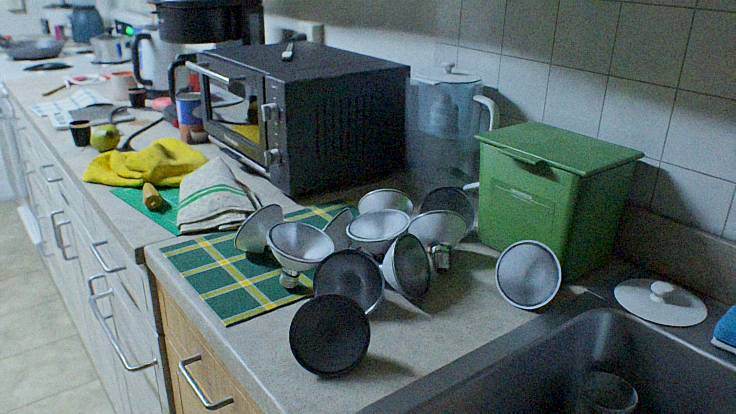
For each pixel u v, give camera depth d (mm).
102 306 1463
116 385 1598
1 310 2338
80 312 1887
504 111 1074
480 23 1071
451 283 858
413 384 652
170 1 1404
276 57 1228
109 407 1860
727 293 809
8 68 2297
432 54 1202
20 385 1943
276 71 1092
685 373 738
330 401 631
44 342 2156
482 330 753
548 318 773
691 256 839
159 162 1169
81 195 1322
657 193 872
